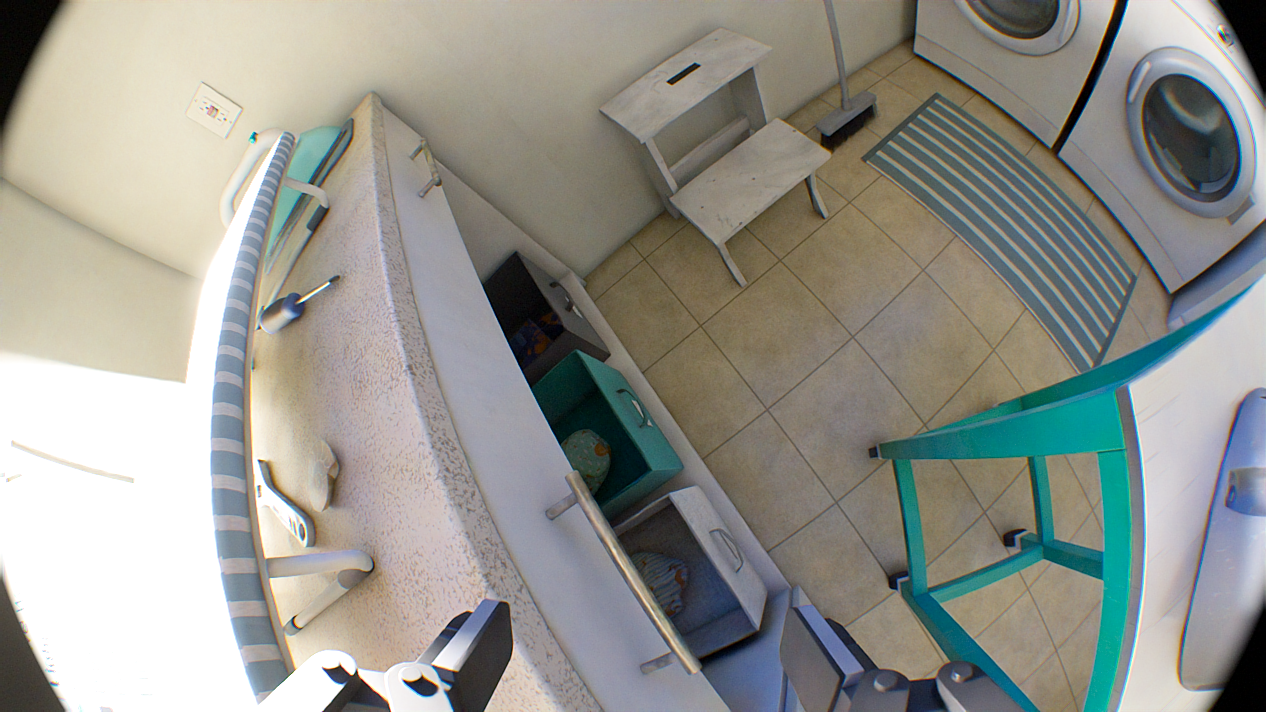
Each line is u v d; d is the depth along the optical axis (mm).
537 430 330
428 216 426
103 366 198
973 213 856
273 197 253
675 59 772
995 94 818
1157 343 177
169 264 401
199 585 127
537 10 566
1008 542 594
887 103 1048
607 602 234
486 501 214
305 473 255
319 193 355
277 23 292
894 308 913
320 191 355
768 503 920
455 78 599
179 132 274
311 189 343
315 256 356
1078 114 680
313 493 226
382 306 250
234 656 76
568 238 1138
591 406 1056
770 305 1052
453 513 179
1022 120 778
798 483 905
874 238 976
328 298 303
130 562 135
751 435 984
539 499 262
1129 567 71
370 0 376
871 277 957
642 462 961
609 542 232
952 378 807
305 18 323
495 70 632
